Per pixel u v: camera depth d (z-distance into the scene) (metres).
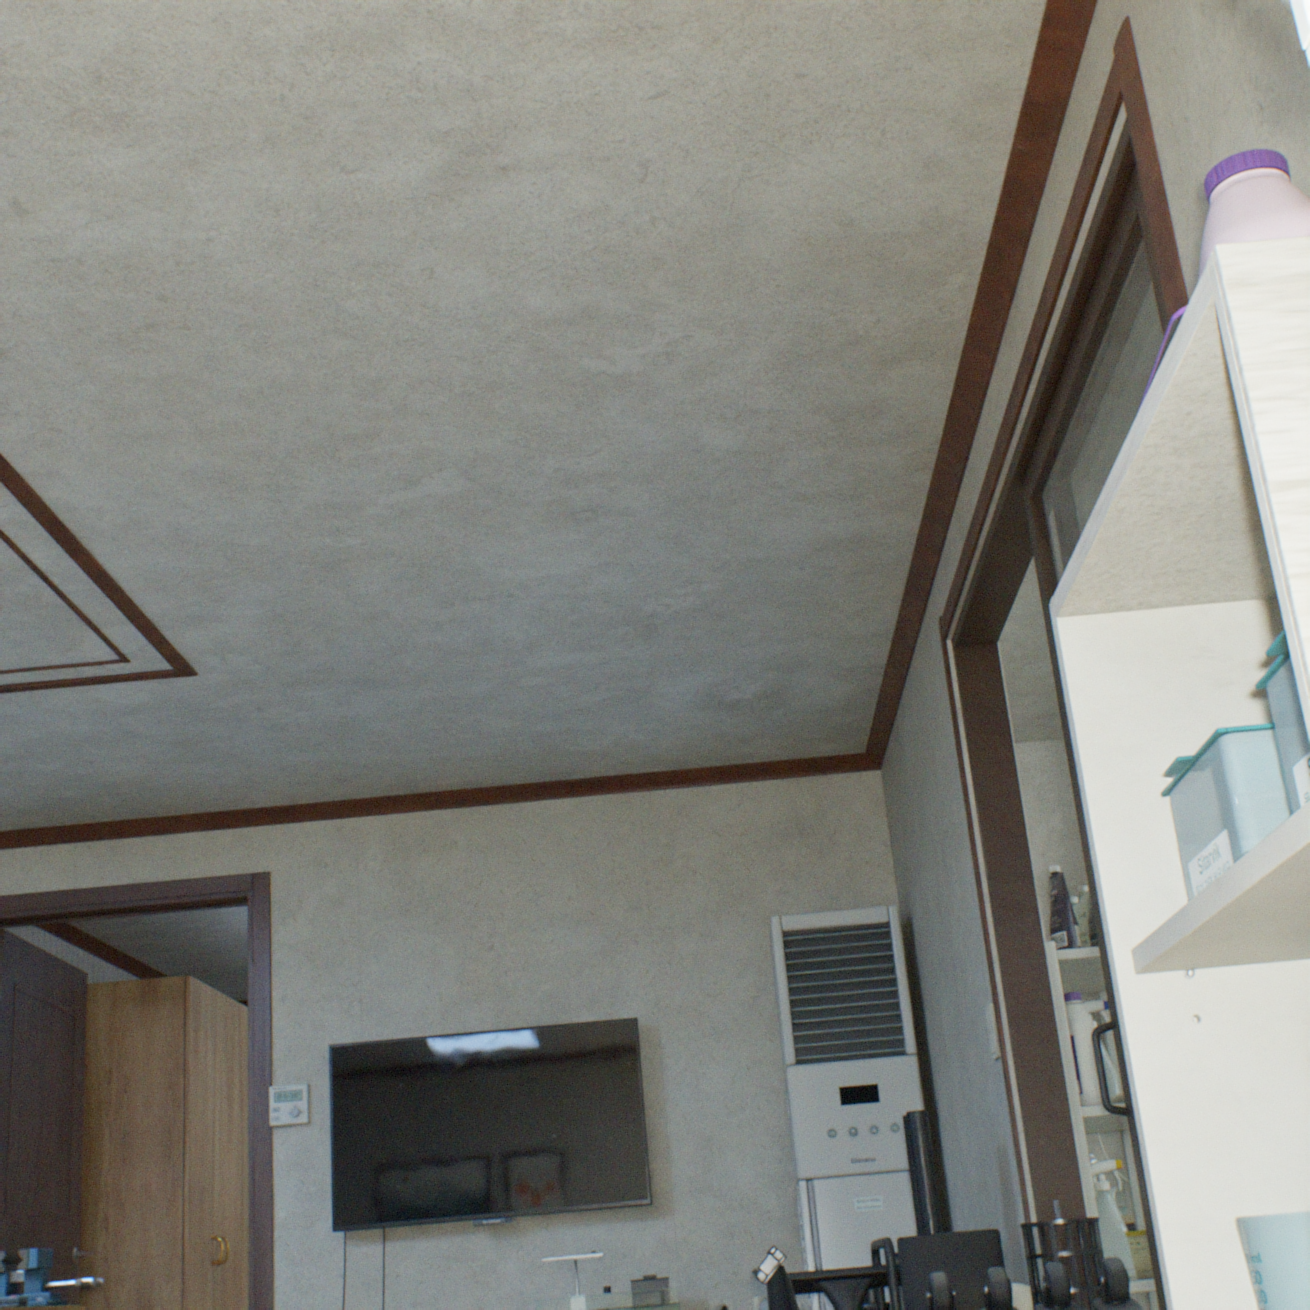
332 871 5.690
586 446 3.468
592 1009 5.505
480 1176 5.275
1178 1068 1.214
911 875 5.153
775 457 3.584
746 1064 5.428
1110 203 2.362
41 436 3.249
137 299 2.843
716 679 4.877
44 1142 6.031
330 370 3.107
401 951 5.593
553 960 5.562
